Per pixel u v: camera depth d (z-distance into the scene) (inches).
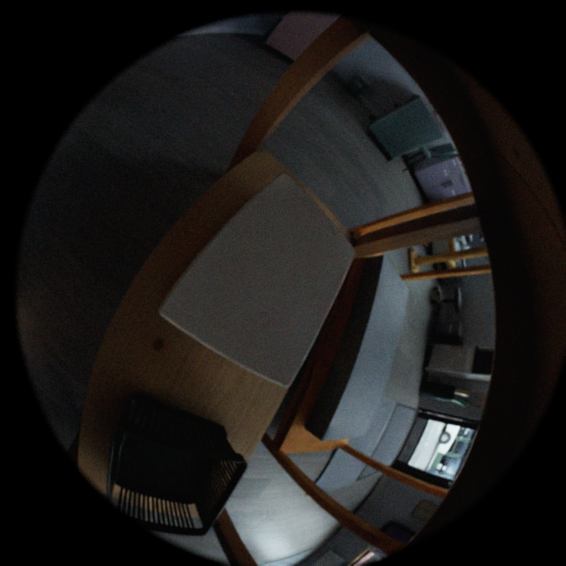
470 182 8.82
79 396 9.75
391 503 38.58
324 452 32.02
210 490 8.79
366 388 24.18
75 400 9.10
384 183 54.13
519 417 2.75
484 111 2.77
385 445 49.48
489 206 8.97
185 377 12.14
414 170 77.02
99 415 6.84
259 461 23.52
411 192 73.57
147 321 10.90
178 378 11.80
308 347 11.27
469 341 64.18
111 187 13.92
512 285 6.48
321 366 24.46
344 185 39.77
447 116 5.78
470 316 69.76
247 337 9.16
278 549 19.46
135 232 16.81
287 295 10.64
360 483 42.19
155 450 9.00
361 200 43.29
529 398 2.75
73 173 9.08
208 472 10.51
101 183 12.78
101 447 5.79
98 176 12.21
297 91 8.94
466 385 54.00
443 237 14.72
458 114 5.05
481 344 57.54
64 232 9.96
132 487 5.67
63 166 7.27
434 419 59.81
